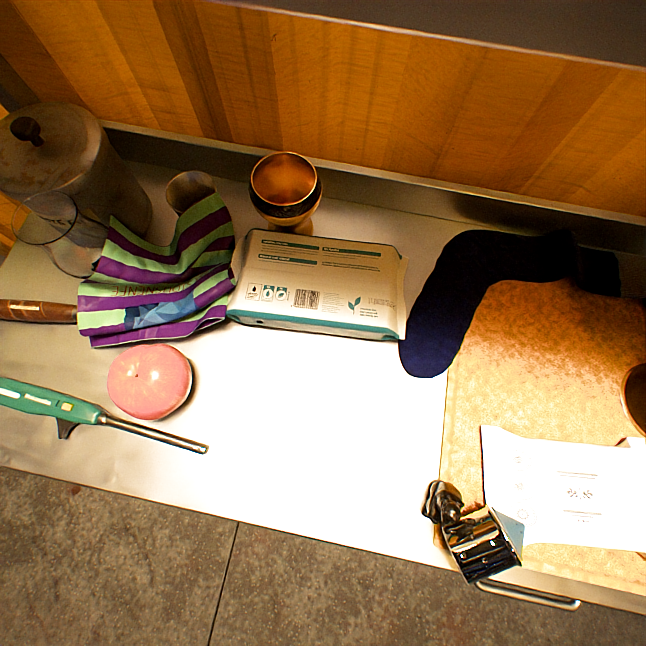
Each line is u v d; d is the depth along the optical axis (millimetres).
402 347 428
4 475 1144
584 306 454
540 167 454
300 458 392
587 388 419
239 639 1018
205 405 408
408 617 1043
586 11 92
